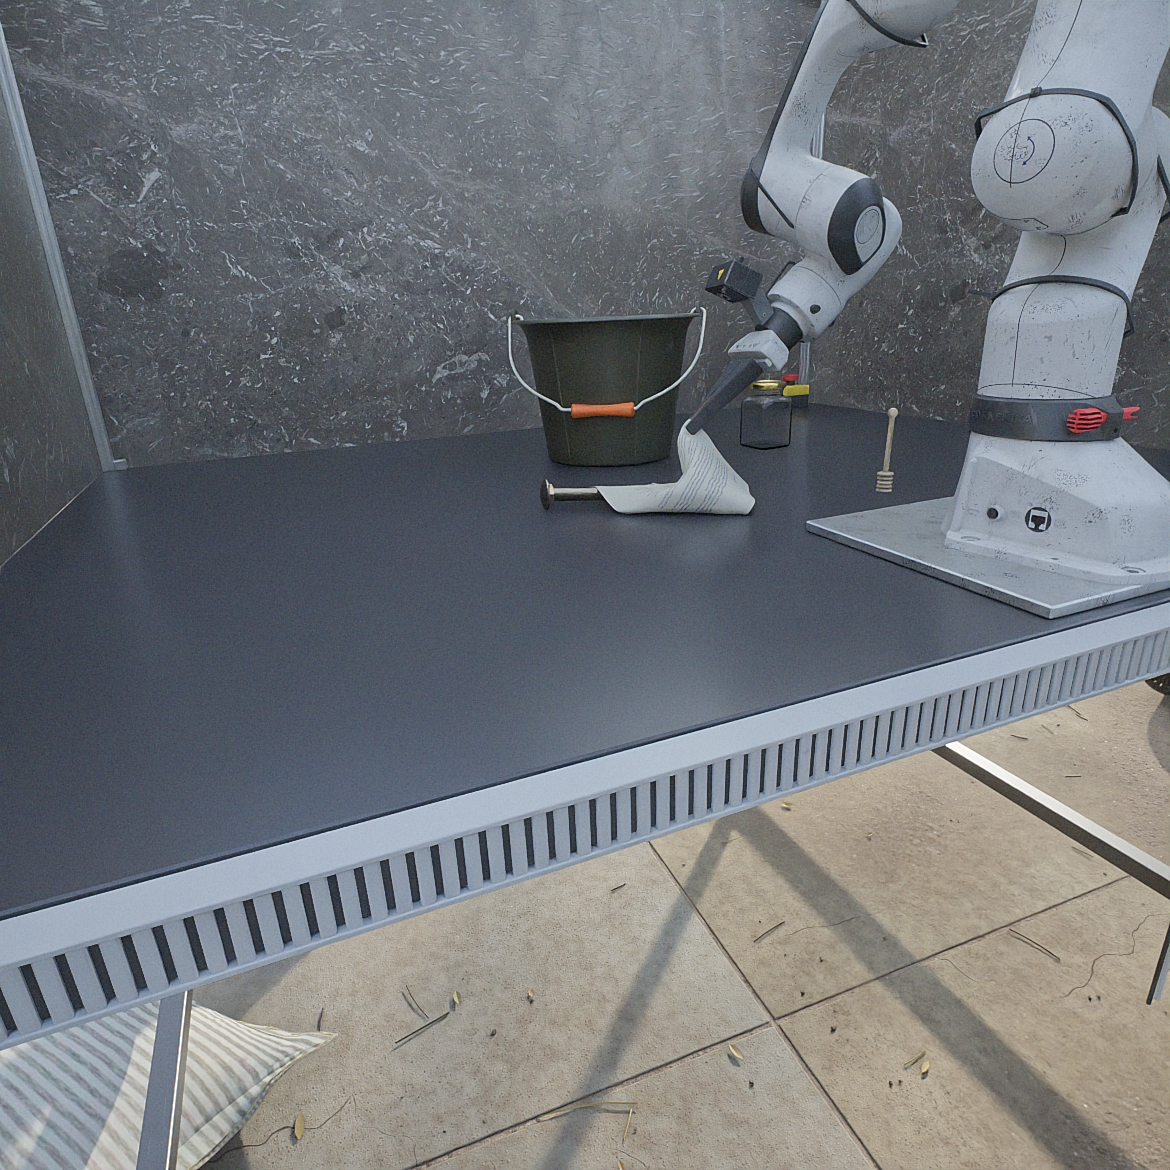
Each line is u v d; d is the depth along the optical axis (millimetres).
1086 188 566
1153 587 619
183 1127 1063
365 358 1523
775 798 456
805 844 1691
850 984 1338
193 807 396
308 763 432
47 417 1107
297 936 357
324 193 1406
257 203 1370
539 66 1483
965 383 1505
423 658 560
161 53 1253
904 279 1602
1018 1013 1270
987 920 1463
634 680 513
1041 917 1464
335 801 396
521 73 1474
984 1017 1266
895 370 1666
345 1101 1173
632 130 1590
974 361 1478
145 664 571
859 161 1661
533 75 1483
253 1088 1125
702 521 893
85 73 1224
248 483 1227
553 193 1567
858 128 1648
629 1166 1067
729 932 1461
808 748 455
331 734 462
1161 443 1190
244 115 1323
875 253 911
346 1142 1114
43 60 1199
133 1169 1008
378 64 1377
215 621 649
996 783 1545
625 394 1176
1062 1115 1108
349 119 1386
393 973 1401
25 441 992
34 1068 1089
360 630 617
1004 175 579
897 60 1526
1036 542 676
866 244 888
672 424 1272
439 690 511
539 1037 1264
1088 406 652
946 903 1508
